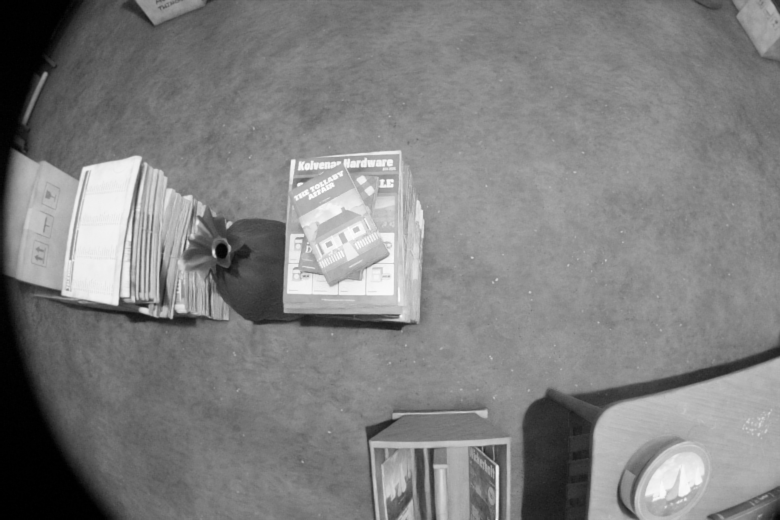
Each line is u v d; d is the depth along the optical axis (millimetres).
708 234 1056
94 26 1385
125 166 583
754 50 1293
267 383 951
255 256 736
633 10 1296
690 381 944
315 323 995
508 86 1174
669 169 1110
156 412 909
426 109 1150
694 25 1299
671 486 423
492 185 1089
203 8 1319
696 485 420
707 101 1187
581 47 1226
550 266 1033
